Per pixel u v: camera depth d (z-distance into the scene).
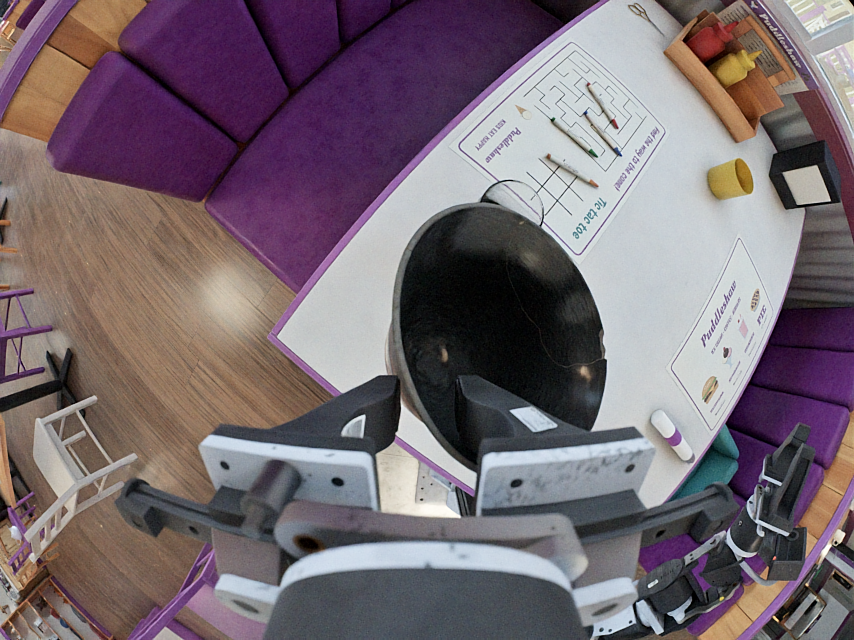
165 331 1.150
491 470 0.061
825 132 0.222
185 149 0.463
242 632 0.855
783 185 0.389
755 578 0.146
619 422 0.460
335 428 0.091
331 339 0.430
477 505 0.069
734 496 0.570
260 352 1.174
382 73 0.649
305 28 0.452
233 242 1.121
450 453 0.110
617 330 0.442
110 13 0.152
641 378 0.453
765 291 0.446
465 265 0.187
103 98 0.206
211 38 0.294
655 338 0.446
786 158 0.357
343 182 0.681
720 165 0.381
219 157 0.593
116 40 0.207
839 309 0.437
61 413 0.889
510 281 0.197
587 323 0.180
